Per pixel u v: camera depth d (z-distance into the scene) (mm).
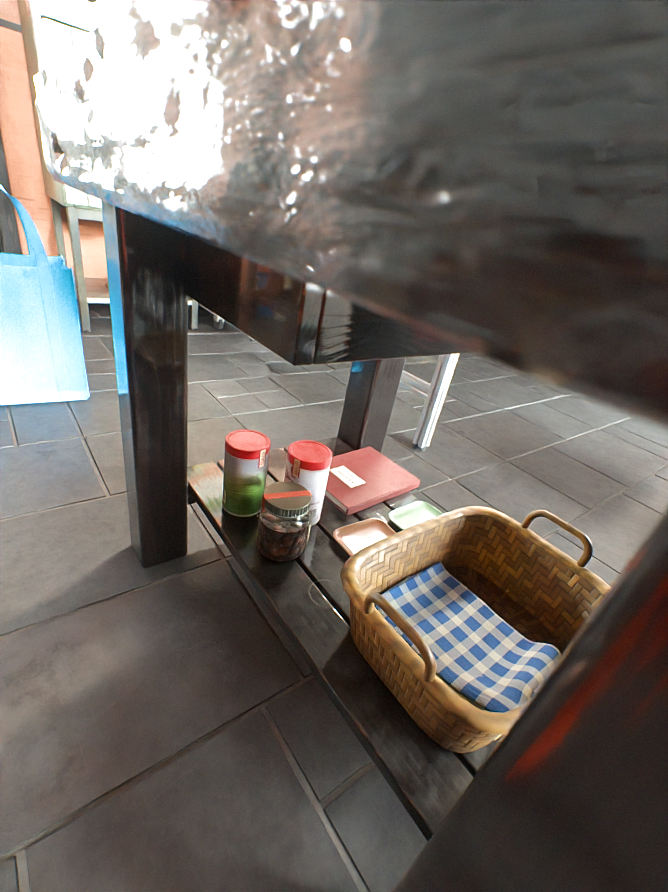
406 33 101
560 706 161
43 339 1231
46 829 483
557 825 172
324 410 1599
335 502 812
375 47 109
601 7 72
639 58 69
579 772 159
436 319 114
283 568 651
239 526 717
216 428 1345
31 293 1162
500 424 1766
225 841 497
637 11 68
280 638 738
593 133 76
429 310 115
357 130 119
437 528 646
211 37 170
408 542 611
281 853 495
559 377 92
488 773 199
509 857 196
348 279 137
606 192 76
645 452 1758
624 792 147
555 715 163
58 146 472
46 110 474
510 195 89
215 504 757
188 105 200
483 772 204
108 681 630
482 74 89
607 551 1115
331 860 497
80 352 1298
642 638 134
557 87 79
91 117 340
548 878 180
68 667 638
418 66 100
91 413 1299
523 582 656
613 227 75
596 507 1310
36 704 588
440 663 537
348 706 485
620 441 1820
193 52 183
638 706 138
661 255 72
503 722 386
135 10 230
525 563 653
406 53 102
